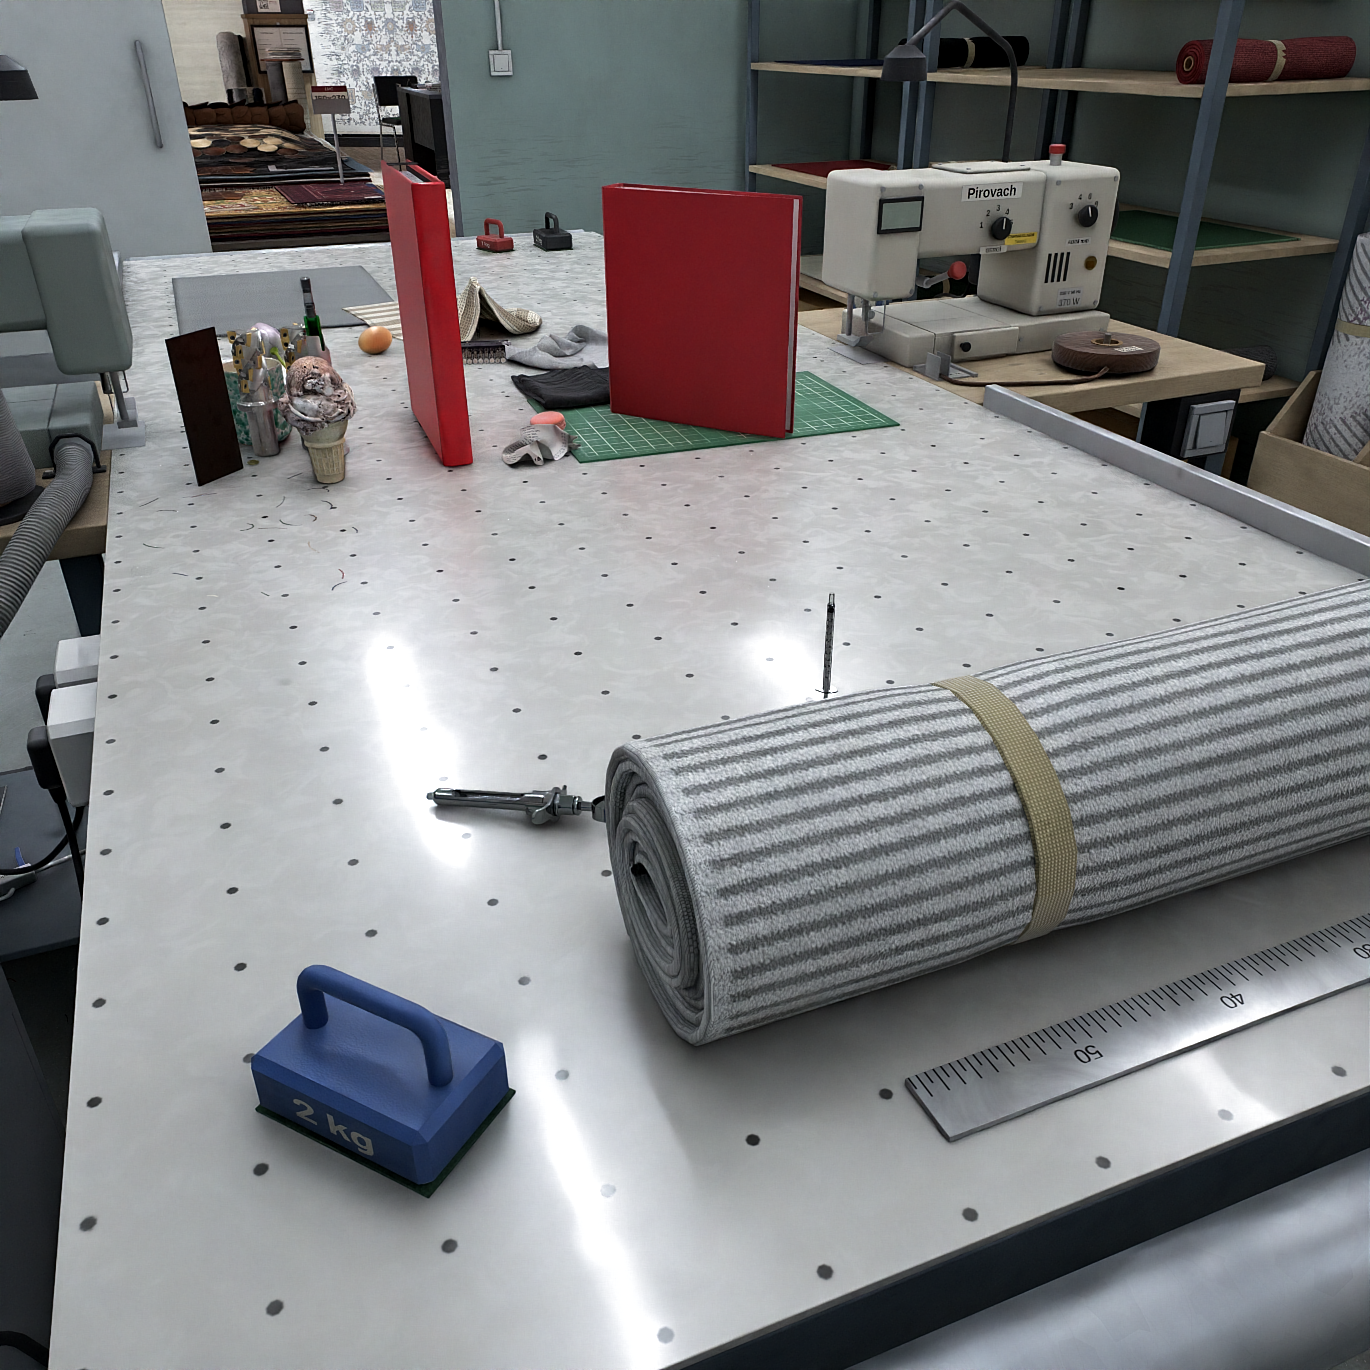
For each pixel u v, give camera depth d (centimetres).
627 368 160.7
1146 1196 57.0
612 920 71.8
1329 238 302.1
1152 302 361.3
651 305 154.6
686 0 453.1
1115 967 68.0
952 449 150.8
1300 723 67.1
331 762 87.6
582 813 81.6
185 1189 55.6
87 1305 50.6
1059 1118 58.7
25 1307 81.2
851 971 58.9
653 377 159.3
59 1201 94.9
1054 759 62.9
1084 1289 51.3
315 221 624.7
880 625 106.9
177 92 401.1
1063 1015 64.8
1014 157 407.5
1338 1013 64.9
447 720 92.7
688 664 100.6
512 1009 65.4
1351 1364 128.8
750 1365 50.4
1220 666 68.0
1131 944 69.7
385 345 195.5
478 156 450.4
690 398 157.9
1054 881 62.0
